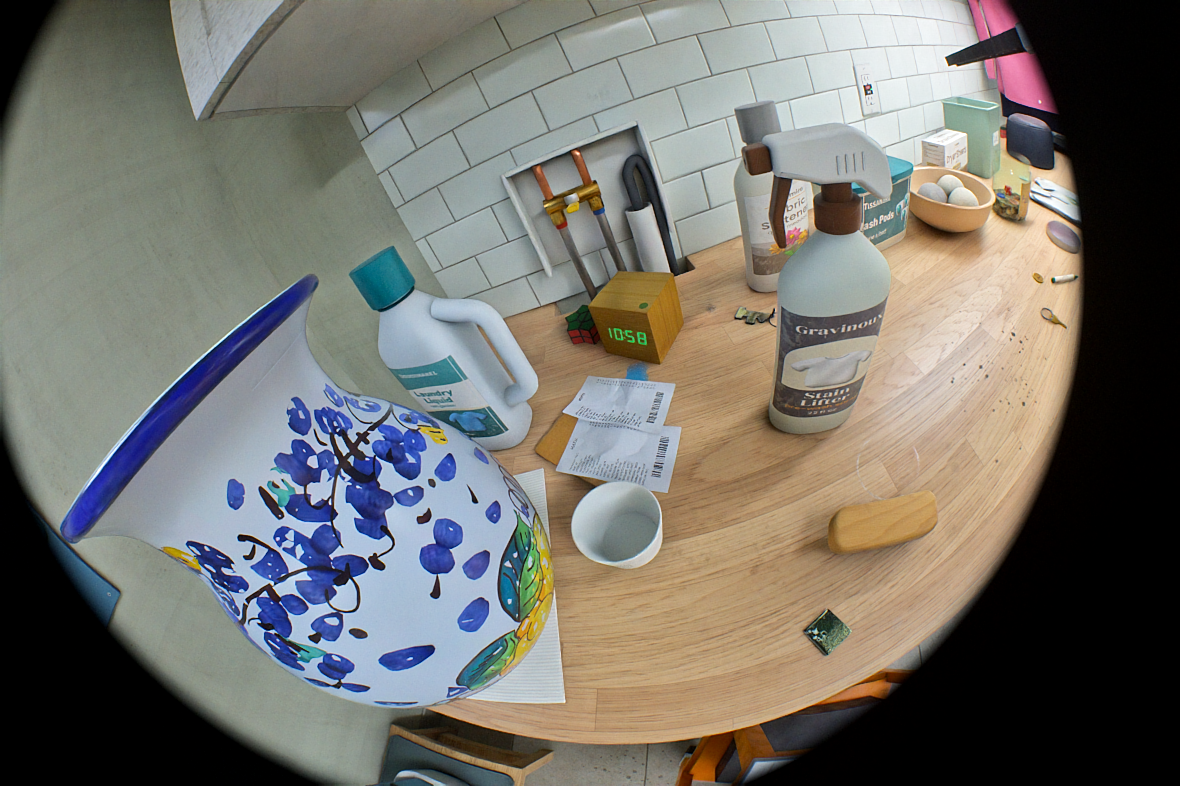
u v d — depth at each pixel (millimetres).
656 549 167
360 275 267
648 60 407
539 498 272
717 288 438
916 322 180
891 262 262
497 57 429
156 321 344
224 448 55
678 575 154
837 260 129
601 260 581
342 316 727
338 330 754
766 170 135
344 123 501
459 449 153
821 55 329
